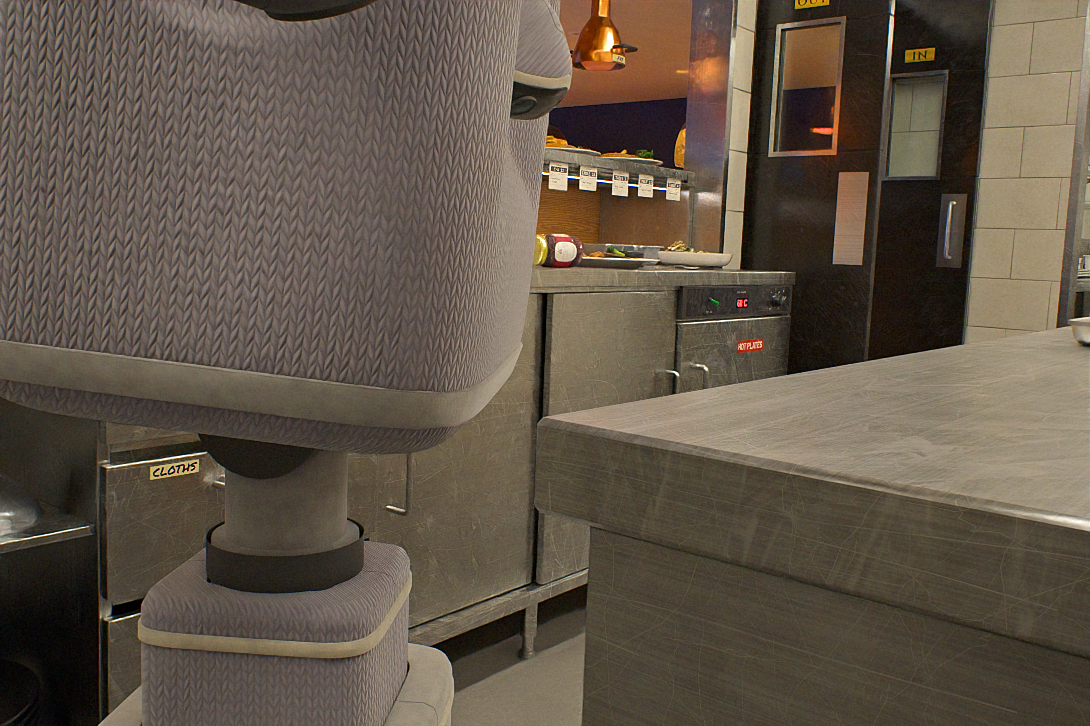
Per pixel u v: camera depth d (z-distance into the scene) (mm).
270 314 580
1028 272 3885
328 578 774
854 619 323
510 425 2142
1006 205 3922
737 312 2809
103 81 572
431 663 901
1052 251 3825
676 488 353
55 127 578
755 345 2907
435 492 1981
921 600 298
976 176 3911
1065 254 3793
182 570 799
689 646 365
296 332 581
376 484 1839
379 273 574
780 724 343
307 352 582
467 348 607
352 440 607
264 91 566
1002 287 3950
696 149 3285
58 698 1549
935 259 4022
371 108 563
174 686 737
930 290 4043
